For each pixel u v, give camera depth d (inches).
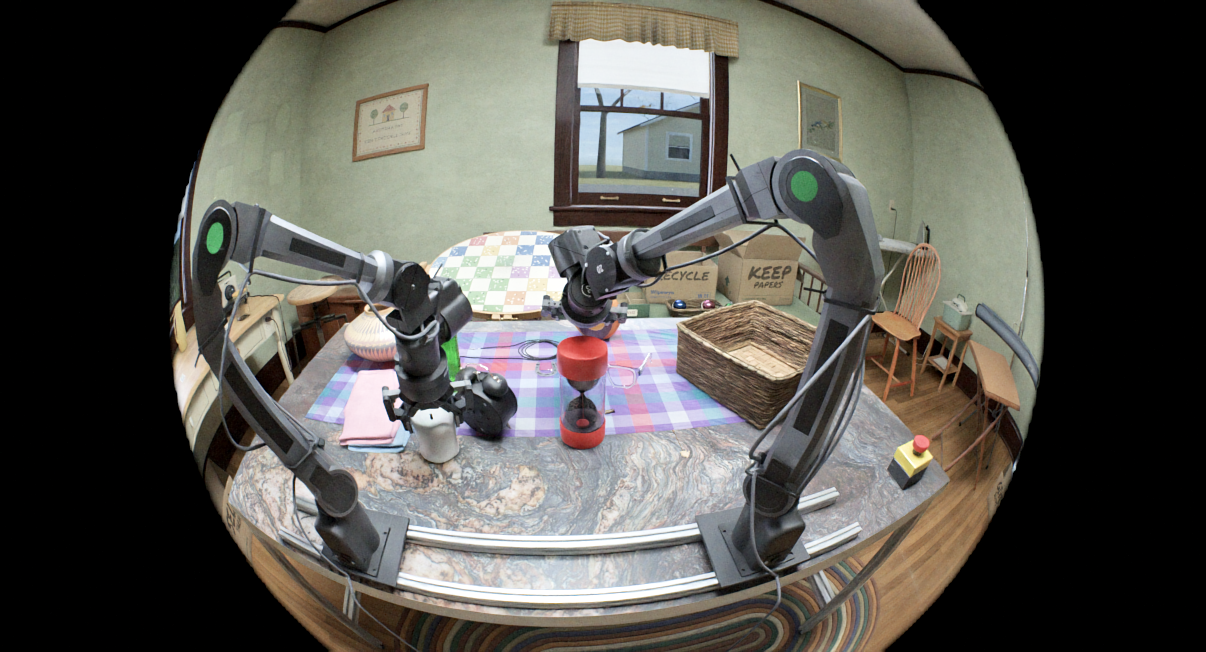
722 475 22.34
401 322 15.89
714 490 21.16
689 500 20.52
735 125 87.24
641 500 20.63
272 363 68.61
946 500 39.80
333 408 25.29
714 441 25.49
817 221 10.15
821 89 83.09
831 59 79.55
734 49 75.99
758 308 37.87
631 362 35.57
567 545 16.59
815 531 16.93
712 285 78.69
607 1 72.09
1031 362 27.24
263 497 13.71
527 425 26.70
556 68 78.62
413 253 91.35
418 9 65.45
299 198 79.76
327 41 61.39
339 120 74.38
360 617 25.58
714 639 30.75
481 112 80.75
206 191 31.02
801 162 10.01
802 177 10.14
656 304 80.00
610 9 70.94
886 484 18.94
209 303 5.69
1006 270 51.30
